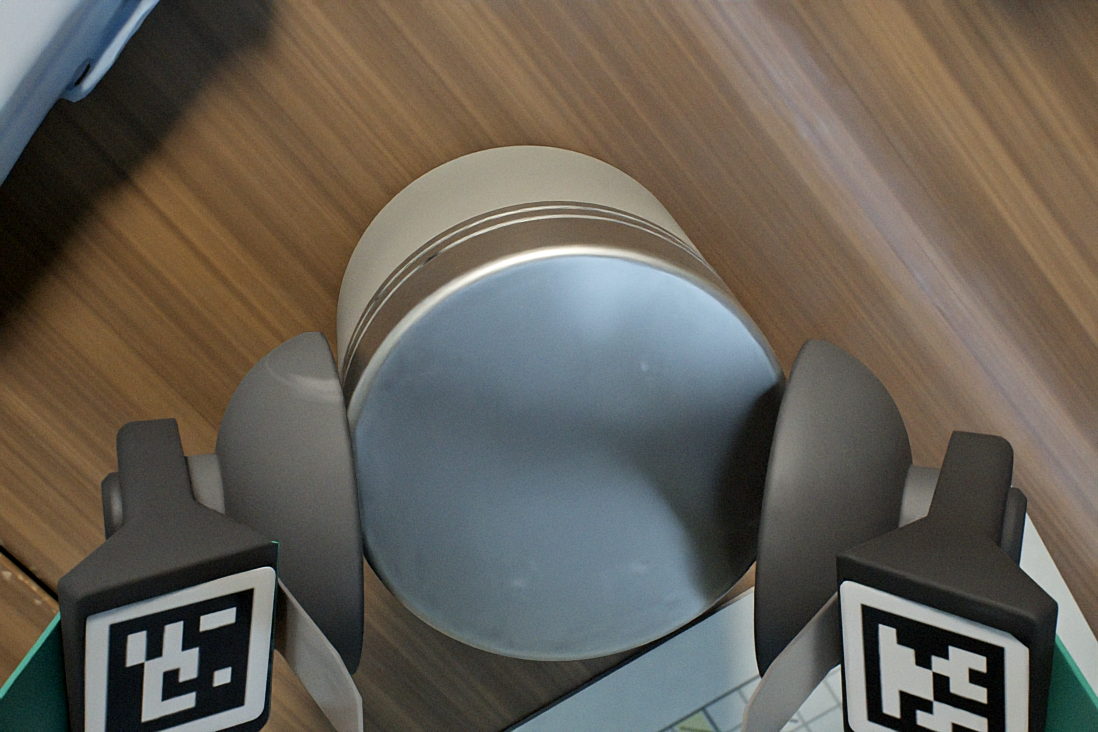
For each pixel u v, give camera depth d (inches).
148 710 5.96
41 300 8.31
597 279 6.60
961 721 5.89
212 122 8.10
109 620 5.67
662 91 8.34
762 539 6.58
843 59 8.41
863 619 5.97
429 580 7.00
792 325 8.90
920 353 9.06
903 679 5.98
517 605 7.10
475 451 6.81
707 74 8.34
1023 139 8.69
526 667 9.46
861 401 6.87
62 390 8.50
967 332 9.06
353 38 8.05
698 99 8.38
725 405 6.88
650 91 8.33
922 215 8.77
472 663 9.40
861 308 8.92
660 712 9.63
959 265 8.90
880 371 9.07
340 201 8.33
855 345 9.00
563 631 7.17
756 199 8.62
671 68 8.31
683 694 9.61
